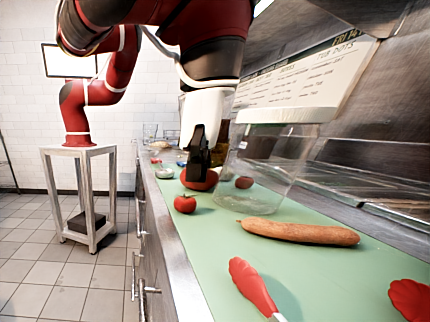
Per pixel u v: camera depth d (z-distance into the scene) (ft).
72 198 7.610
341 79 1.717
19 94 6.056
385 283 0.467
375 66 1.505
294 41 2.297
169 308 0.454
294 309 0.400
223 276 0.487
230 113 3.667
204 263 0.533
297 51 2.196
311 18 1.843
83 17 0.887
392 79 1.402
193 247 0.604
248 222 0.664
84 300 3.169
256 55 2.812
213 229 0.709
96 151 3.256
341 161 1.660
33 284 3.486
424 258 0.555
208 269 0.511
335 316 0.386
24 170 7.525
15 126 6.617
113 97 2.828
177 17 0.761
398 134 1.355
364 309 0.400
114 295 3.264
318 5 1.376
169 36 0.878
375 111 1.491
